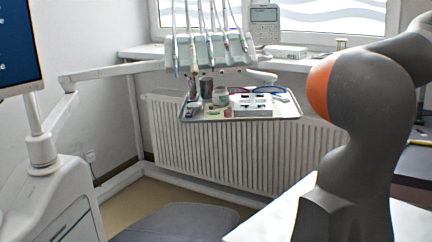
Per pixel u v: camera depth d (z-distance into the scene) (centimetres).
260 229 87.7
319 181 77.5
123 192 245.2
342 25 191.3
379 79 61.3
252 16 150.2
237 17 223.5
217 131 213.3
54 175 124.3
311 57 185.8
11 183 124.8
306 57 190.1
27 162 132.4
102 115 238.5
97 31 222.6
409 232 81.6
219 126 210.2
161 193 242.7
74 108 171.8
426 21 84.0
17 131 184.8
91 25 217.5
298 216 77.2
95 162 239.1
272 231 86.7
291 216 91.9
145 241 131.7
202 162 228.7
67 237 129.4
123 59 247.0
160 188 248.8
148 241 131.8
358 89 63.0
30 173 123.4
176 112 225.0
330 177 73.7
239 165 212.6
